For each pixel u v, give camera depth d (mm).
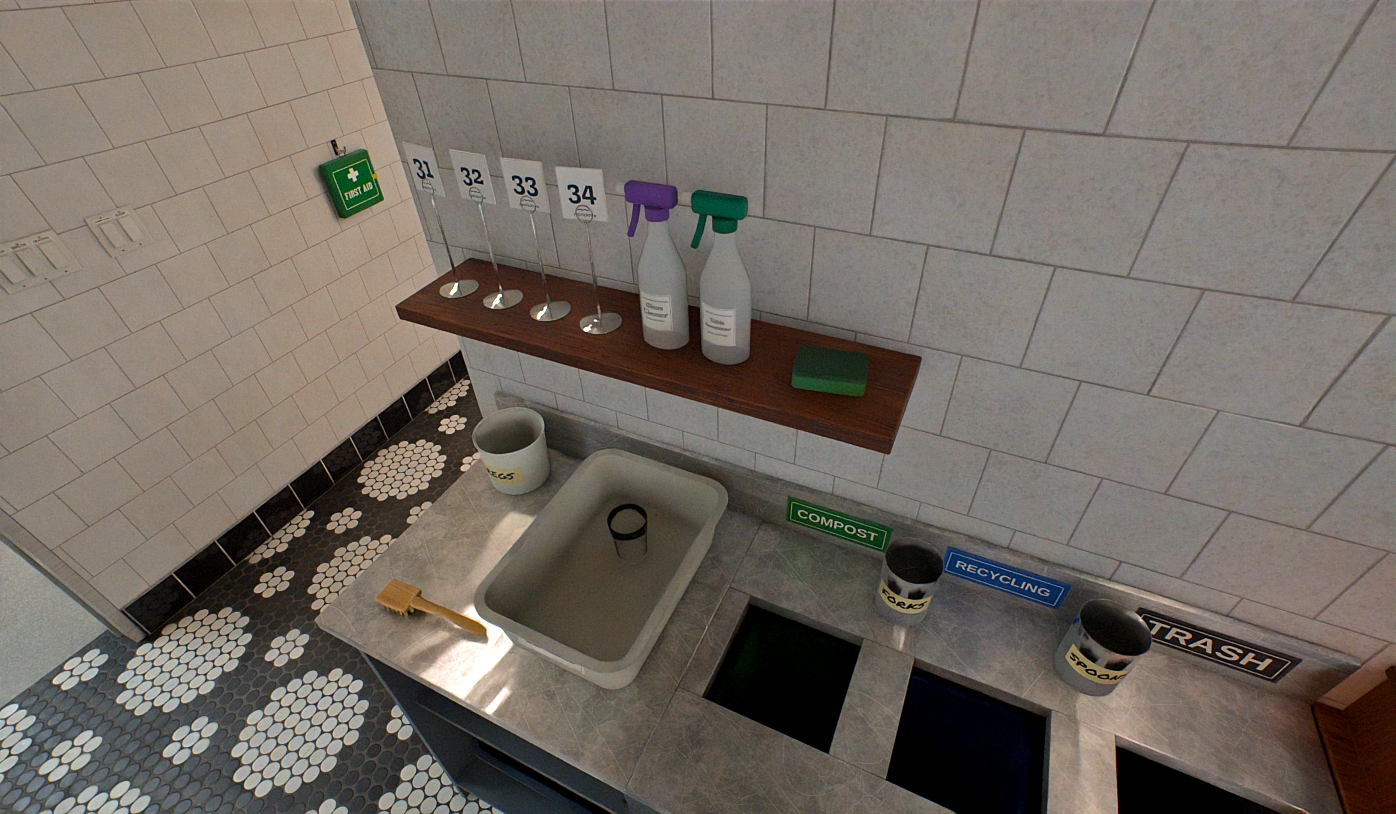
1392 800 875
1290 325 722
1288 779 919
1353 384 731
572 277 1163
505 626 1008
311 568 2391
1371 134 609
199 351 2114
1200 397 808
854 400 871
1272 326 729
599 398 1333
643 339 1003
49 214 1717
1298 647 943
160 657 2137
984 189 774
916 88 742
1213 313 746
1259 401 781
